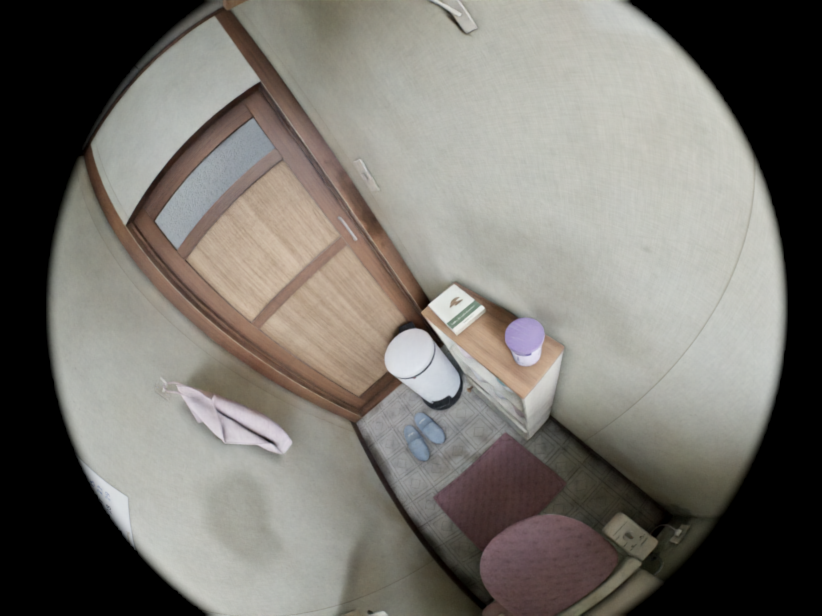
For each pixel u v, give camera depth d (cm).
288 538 34.2
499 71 14.4
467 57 14.9
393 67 22.3
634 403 31.2
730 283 6.1
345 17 14.2
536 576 26.0
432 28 12.8
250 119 51.8
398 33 15.4
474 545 66.2
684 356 15.7
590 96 10.0
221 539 17.7
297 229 84.8
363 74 27.0
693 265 10.7
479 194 35.1
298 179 74.8
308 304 101.4
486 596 40.7
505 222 35.2
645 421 29.4
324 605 17.1
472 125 24.2
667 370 19.8
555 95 12.7
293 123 57.6
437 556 66.3
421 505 91.3
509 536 41.0
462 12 8.8
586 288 29.1
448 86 20.6
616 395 36.3
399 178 51.9
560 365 51.8
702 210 7.0
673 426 20.6
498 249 42.7
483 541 65.7
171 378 40.0
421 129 31.9
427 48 16.2
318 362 117.3
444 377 113.0
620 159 12.5
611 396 38.4
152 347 37.4
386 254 103.6
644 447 32.6
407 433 121.9
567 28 5.0
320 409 119.0
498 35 10.1
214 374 61.9
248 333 88.3
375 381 146.6
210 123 40.7
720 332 8.7
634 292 20.9
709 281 9.1
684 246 11.0
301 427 89.7
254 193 68.1
